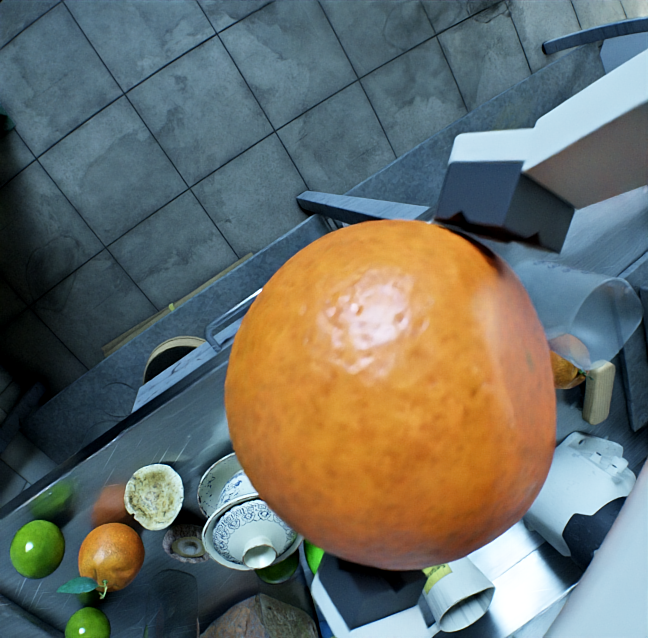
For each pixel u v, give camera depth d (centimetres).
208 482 39.9
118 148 101.9
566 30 123.2
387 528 5.2
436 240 6.1
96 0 87.6
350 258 5.9
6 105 89.9
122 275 113.3
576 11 121.5
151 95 99.7
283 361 5.6
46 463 105.4
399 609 7.7
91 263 109.7
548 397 6.7
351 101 114.1
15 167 95.8
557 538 51.2
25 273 105.3
